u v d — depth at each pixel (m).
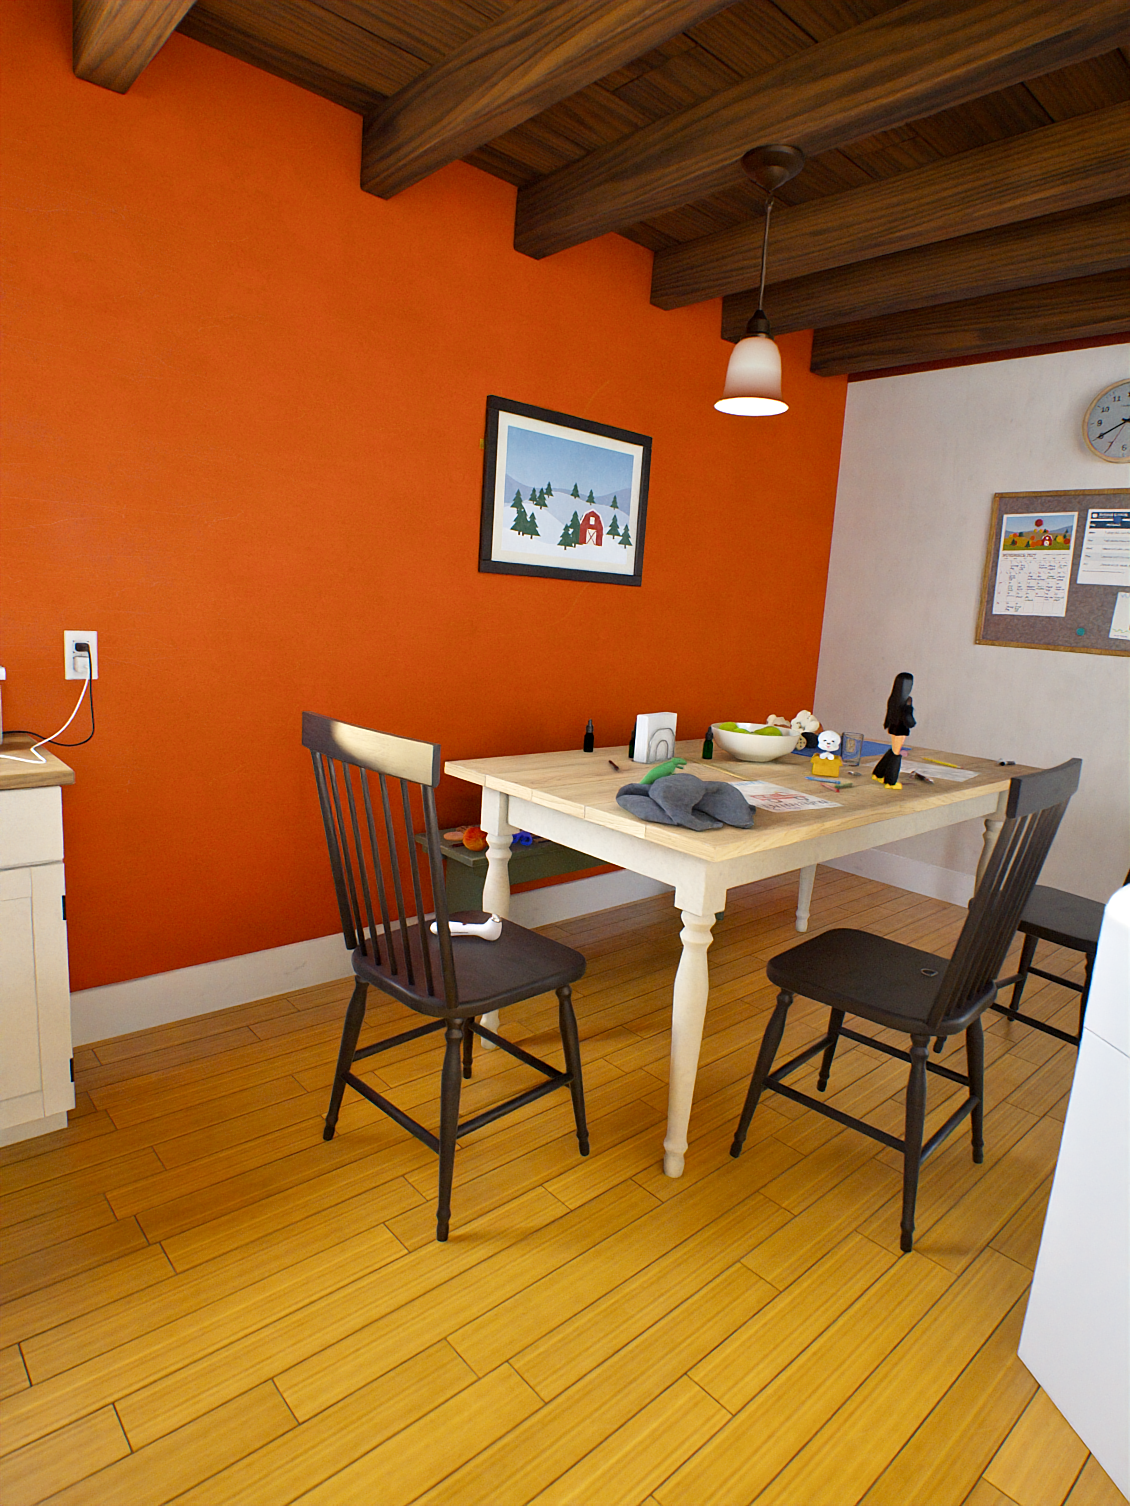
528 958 1.750
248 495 2.194
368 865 2.621
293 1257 1.492
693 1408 1.250
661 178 2.147
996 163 2.121
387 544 2.484
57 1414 1.162
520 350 2.680
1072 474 3.251
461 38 1.873
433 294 2.447
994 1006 2.248
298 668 2.365
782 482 3.703
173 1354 1.277
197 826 2.247
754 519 3.613
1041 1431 1.234
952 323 3.226
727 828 1.664
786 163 1.922
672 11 1.478
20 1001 1.620
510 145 2.325
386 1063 2.146
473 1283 1.464
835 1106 2.082
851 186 2.416
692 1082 1.743
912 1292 1.499
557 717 3.045
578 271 2.780
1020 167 2.079
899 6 1.664
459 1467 1.139
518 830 2.164
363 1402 1.224
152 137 1.904
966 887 3.645
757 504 3.611
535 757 2.288
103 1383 1.217
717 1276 1.517
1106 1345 1.188
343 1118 1.907
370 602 2.479
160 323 1.986
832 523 4.015
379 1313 1.386
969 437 3.530
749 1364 1.333
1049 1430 1.236
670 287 2.929
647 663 3.314
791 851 1.880
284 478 2.249
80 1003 2.103
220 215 2.031
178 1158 1.729
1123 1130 1.187
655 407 3.116
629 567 3.146
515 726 2.922
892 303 2.777
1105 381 3.143
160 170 1.928
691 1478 1.142
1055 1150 1.945
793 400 3.661
